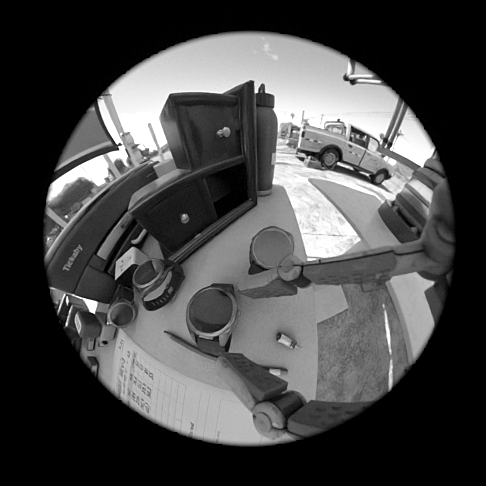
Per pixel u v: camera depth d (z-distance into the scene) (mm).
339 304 630
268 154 182
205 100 60
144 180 182
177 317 109
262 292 51
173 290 133
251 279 59
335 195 237
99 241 91
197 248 171
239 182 207
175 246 152
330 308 626
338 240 1033
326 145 2188
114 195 113
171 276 146
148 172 187
